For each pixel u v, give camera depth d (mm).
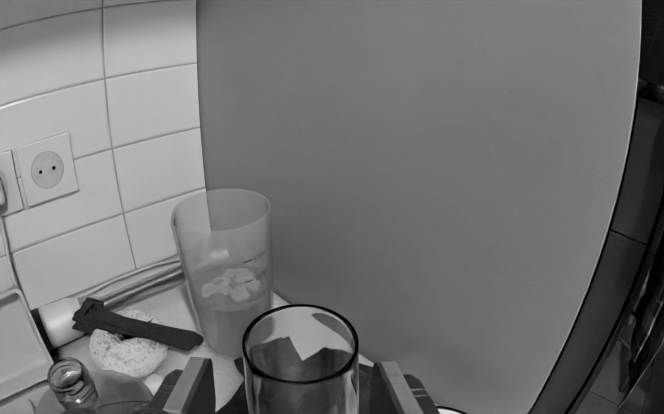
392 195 351
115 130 495
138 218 563
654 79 166
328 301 470
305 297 505
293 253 495
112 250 544
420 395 110
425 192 324
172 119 554
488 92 257
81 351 410
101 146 487
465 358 338
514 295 285
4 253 411
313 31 362
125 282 554
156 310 502
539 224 255
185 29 516
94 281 533
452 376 355
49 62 390
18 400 280
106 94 467
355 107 353
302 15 366
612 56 182
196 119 583
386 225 367
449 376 358
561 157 230
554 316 261
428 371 378
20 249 430
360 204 384
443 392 370
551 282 258
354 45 332
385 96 325
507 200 270
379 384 118
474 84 263
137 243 573
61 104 423
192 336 400
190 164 601
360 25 320
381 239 377
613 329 236
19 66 360
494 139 265
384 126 336
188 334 402
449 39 265
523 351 289
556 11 200
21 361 312
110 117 483
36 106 397
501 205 275
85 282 522
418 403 105
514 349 295
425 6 269
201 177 623
